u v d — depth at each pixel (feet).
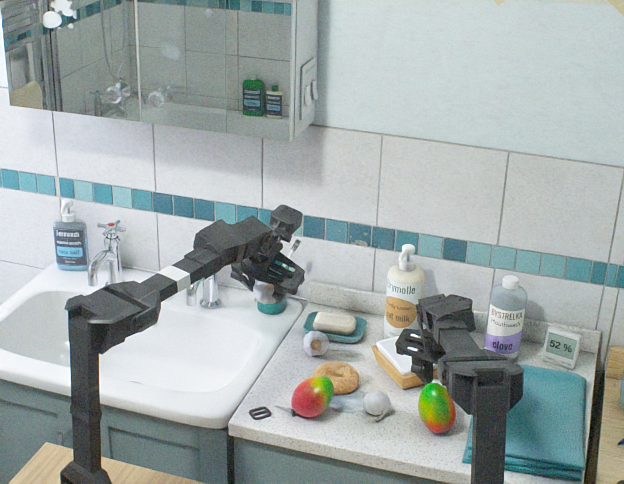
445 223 6.206
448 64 5.789
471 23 5.638
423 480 5.250
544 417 5.450
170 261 7.024
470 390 4.009
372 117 6.091
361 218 6.385
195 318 6.584
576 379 5.771
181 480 5.396
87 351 4.224
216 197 6.670
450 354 4.290
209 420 5.509
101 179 6.916
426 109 5.954
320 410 5.417
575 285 6.096
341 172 6.289
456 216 6.161
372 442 5.319
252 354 6.135
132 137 6.682
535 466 5.064
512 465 5.095
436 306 4.950
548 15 5.473
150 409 5.606
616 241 5.885
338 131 6.173
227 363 6.601
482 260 6.232
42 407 5.964
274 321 6.500
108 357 6.848
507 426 5.368
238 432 5.463
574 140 5.735
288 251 6.670
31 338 6.727
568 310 6.185
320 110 6.183
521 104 5.748
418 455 5.221
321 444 5.309
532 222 6.011
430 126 5.993
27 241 7.383
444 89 5.863
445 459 5.192
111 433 5.898
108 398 5.678
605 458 5.463
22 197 7.217
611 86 5.527
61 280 6.943
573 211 5.893
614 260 5.941
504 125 5.837
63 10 5.883
